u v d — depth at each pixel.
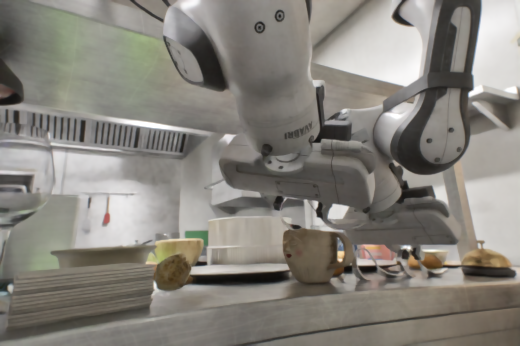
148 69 0.613
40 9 0.470
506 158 1.526
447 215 0.566
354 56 2.417
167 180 3.873
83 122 3.376
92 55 0.571
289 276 0.657
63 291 0.333
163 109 0.786
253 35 0.272
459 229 0.581
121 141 3.580
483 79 1.642
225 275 0.567
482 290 0.557
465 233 0.797
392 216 0.617
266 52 0.280
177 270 0.527
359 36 2.396
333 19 2.532
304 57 0.301
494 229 1.542
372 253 0.967
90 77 0.641
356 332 0.433
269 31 0.271
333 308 0.421
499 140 1.556
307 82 0.325
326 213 0.452
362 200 0.390
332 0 2.346
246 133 0.361
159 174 3.847
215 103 0.758
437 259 0.817
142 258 0.542
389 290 0.471
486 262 0.683
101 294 0.348
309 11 0.388
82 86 0.675
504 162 1.531
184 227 3.842
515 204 1.484
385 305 0.460
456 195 0.820
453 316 0.519
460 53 0.465
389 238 0.644
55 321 0.329
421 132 0.471
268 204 3.119
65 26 0.502
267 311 0.379
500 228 1.523
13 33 0.520
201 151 4.159
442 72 0.462
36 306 0.321
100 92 0.700
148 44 0.541
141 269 0.373
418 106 0.478
